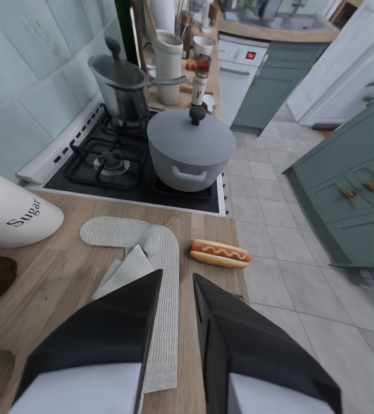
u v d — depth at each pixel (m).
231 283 0.303
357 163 1.315
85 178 0.399
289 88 1.916
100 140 0.478
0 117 0.323
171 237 0.332
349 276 1.345
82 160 0.431
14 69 0.348
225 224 0.380
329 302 1.204
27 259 0.277
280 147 2.359
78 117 0.482
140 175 0.437
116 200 0.378
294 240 1.453
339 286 1.284
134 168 0.449
